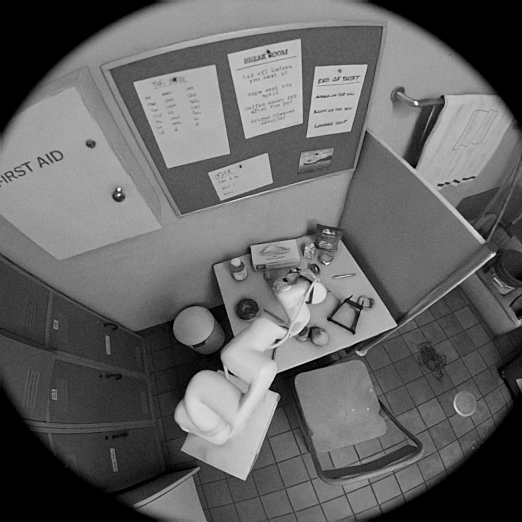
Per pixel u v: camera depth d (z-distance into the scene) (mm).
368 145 895
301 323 779
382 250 1047
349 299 1013
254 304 1097
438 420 1393
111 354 1321
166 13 444
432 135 858
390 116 864
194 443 996
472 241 609
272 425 1478
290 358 1001
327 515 1173
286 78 644
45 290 988
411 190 769
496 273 1656
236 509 1229
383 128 904
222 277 1226
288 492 1269
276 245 1214
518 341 1575
